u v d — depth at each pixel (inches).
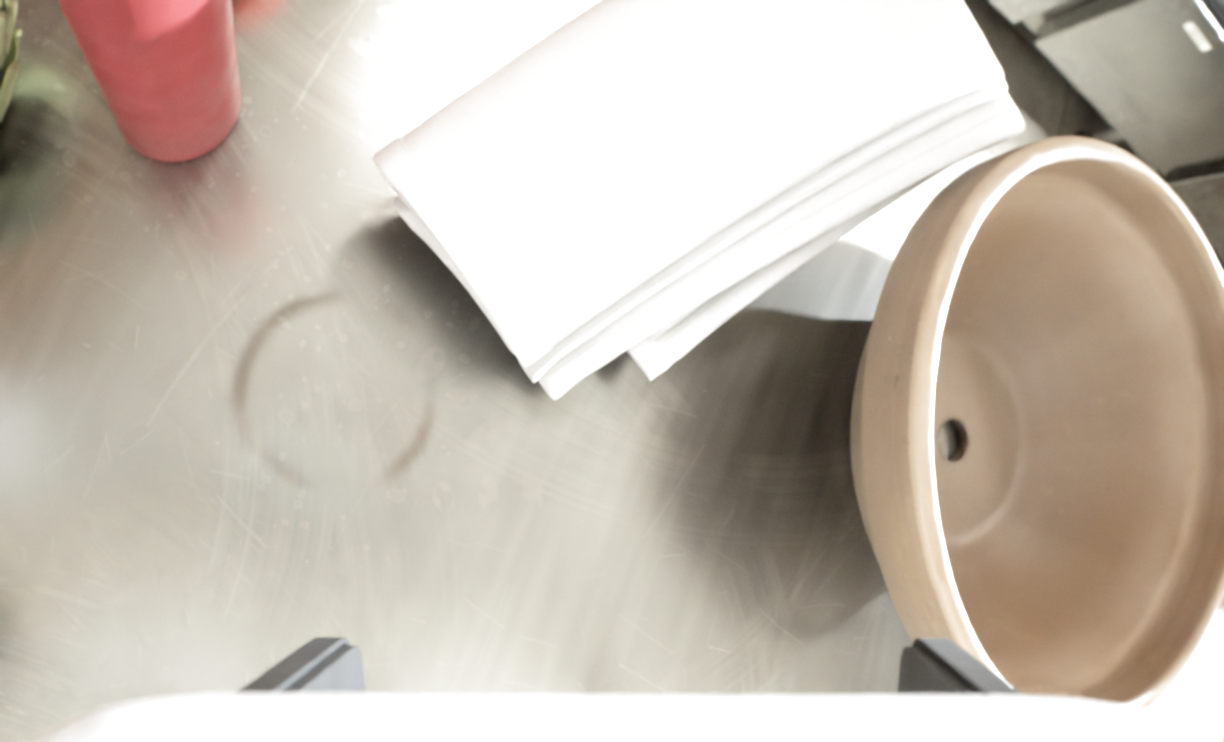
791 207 11.31
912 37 9.69
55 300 9.97
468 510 13.28
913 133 10.56
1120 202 12.78
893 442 10.85
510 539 13.66
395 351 12.30
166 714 2.17
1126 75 46.96
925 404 10.37
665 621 15.13
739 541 15.45
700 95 9.91
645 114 9.95
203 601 11.80
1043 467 17.50
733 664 15.91
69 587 10.87
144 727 2.07
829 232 11.85
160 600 11.52
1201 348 14.57
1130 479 16.55
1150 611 15.65
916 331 10.34
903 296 10.72
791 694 16.63
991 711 2.19
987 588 16.69
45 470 10.41
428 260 12.21
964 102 10.29
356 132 11.29
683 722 2.13
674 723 2.12
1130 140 53.96
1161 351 15.15
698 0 9.14
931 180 15.80
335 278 11.69
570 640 14.44
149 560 11.34
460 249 10.27
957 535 17.24
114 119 9.68
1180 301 14.24
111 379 10.59
